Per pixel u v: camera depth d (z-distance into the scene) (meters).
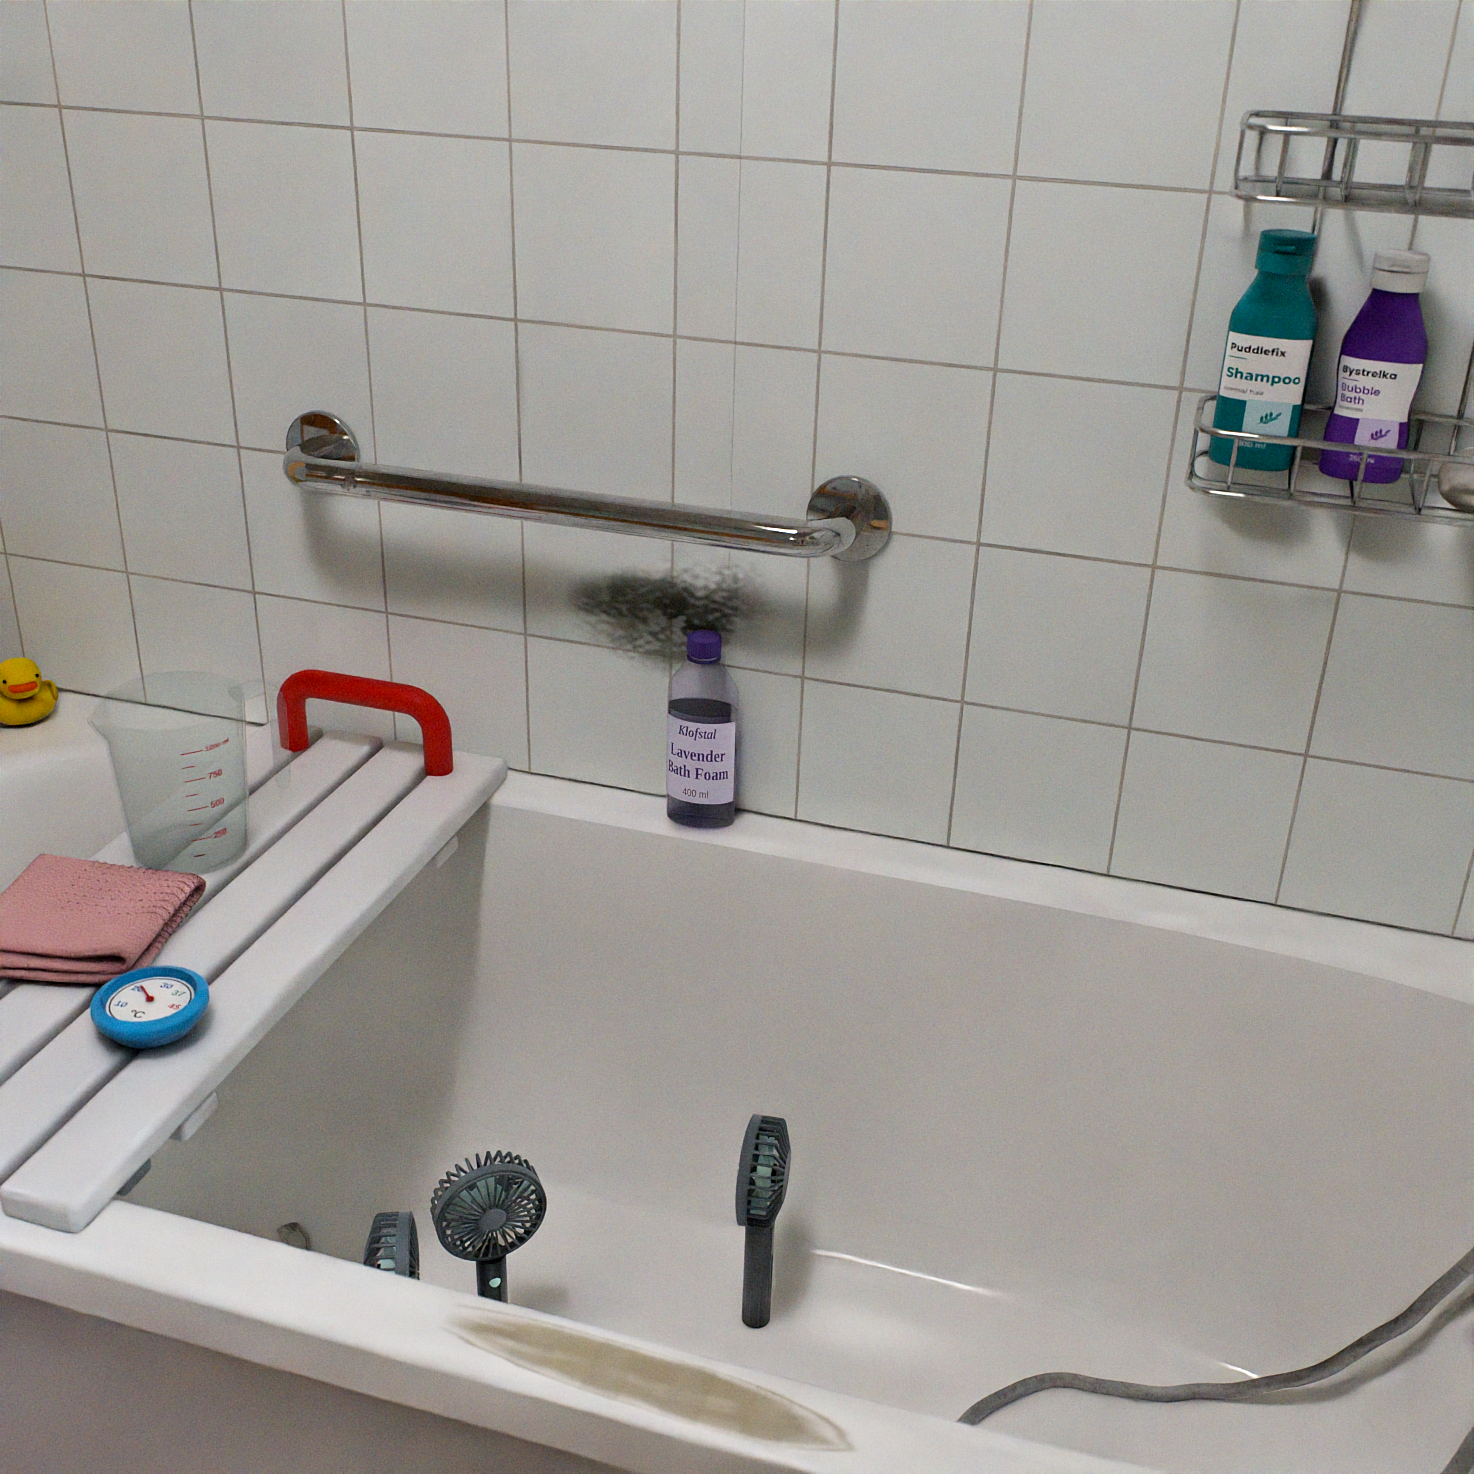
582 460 1.496
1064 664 1.441
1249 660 1.390
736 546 1.396
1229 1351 1.534
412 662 1.645
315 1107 1.783
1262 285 1.215
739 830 1.569
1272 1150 1.484
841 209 1.333
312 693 1.599
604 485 1.500
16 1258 1.060
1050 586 1.414
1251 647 1.385
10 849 1.653
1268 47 1.194
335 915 1.372
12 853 1.656
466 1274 1.624
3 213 1.567
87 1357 1.103
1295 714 1.398
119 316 1.577
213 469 1.618
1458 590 1.315
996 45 1.247
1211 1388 1.499
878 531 1.432
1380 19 1.166
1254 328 1.227
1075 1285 1.586
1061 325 1.320
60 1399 1.133
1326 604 1.351
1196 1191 1.526
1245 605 1.371
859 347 1.376
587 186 1.387
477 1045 1.722
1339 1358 1.445
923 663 1.480
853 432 1.409
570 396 1.473
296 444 1.570
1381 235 1.224
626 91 1.344
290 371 1.546
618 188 1.380
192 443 1.613
